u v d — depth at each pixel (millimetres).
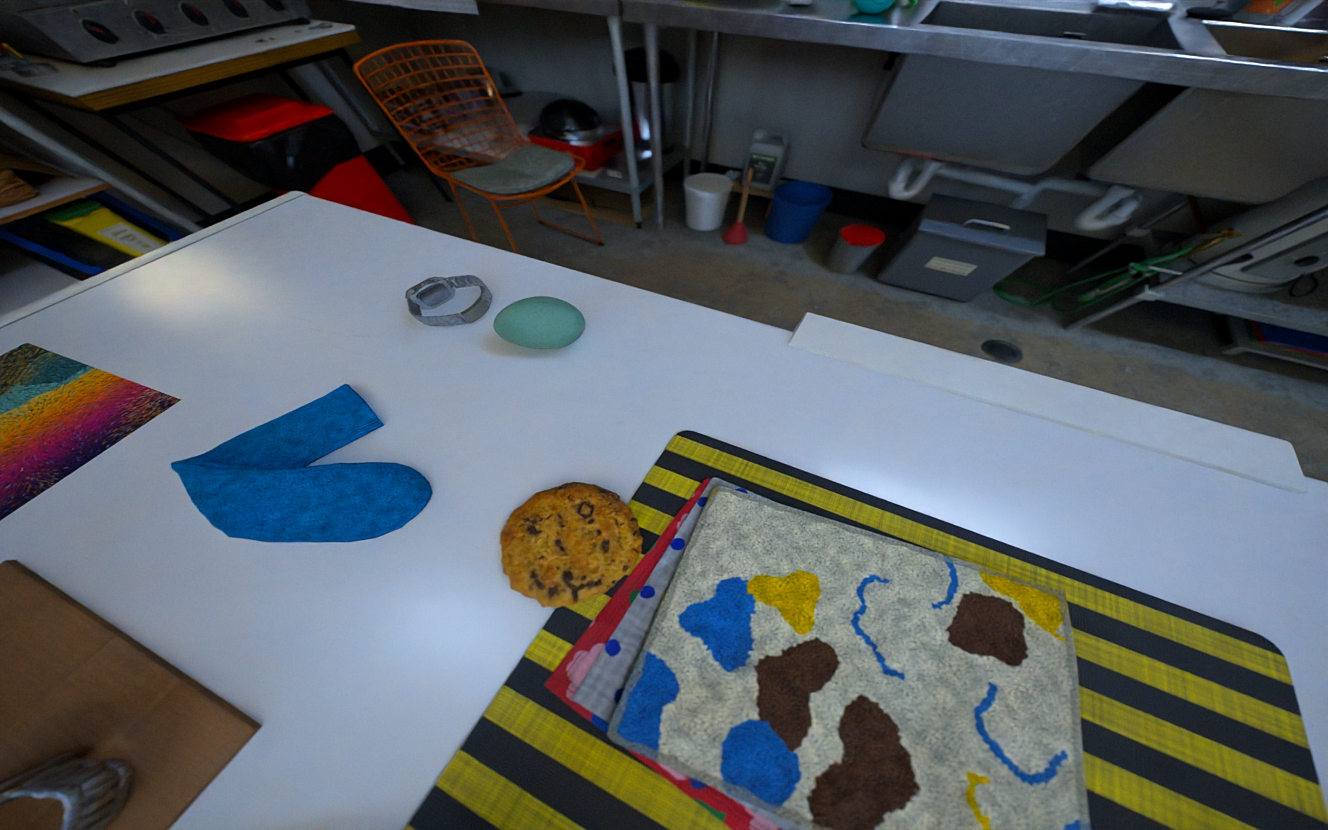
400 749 171
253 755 170
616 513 219
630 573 212
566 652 191
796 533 219
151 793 161
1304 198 1000
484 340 315
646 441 262
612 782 164
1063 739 169
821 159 1676
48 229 1216
